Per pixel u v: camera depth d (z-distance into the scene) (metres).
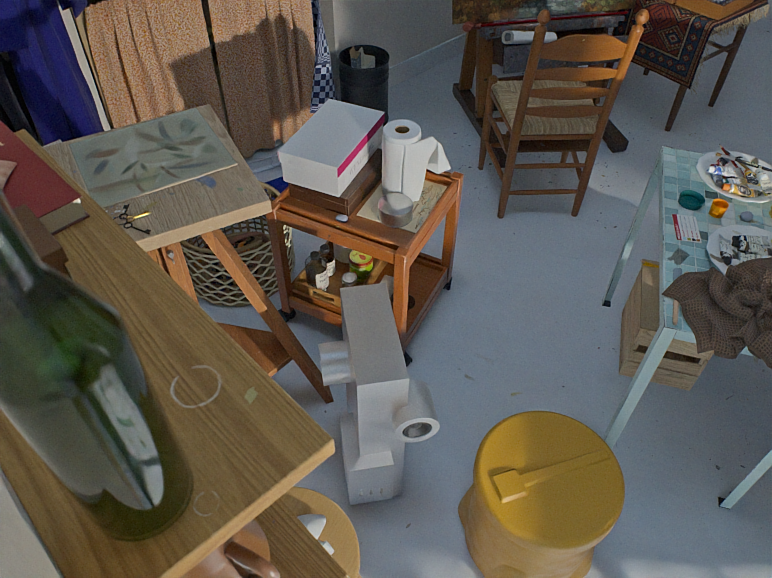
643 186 2.888
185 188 1.288
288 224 1.928
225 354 0.535
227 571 0.574
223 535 0.437
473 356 2.215
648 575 1.699
